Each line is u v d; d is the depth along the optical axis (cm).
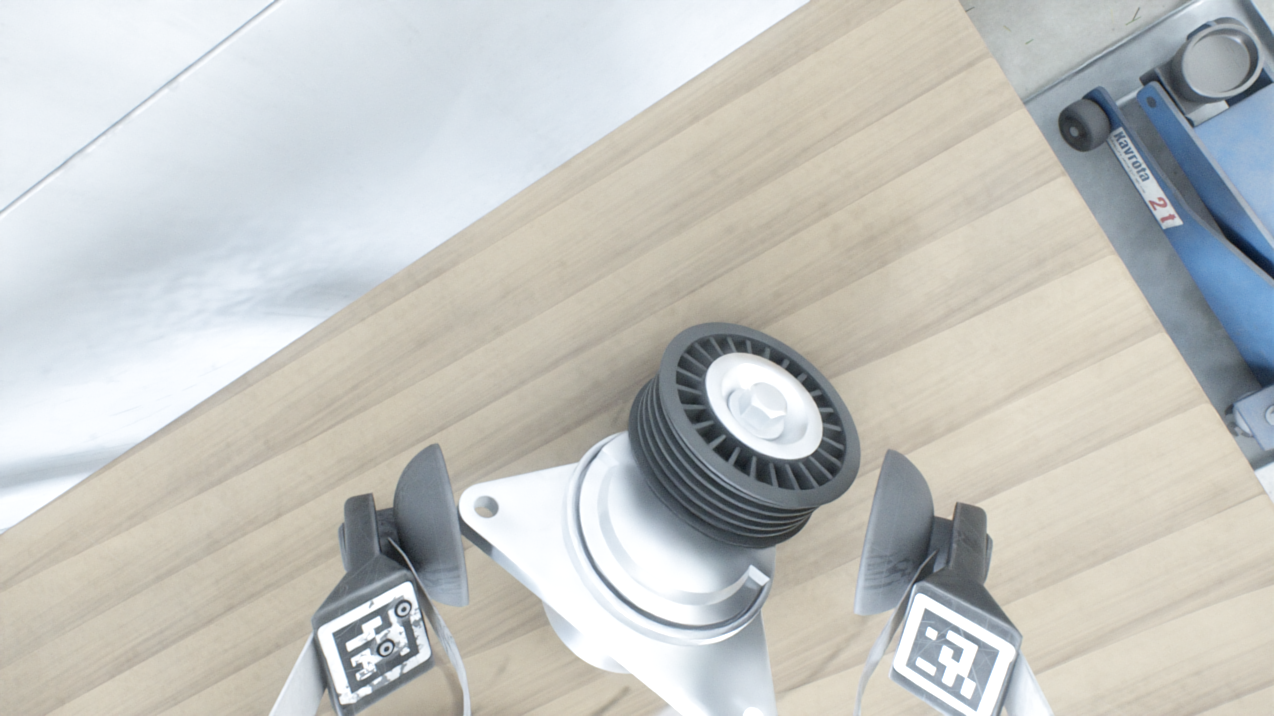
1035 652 20.3
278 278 52.8
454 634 23.3
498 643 23.0
